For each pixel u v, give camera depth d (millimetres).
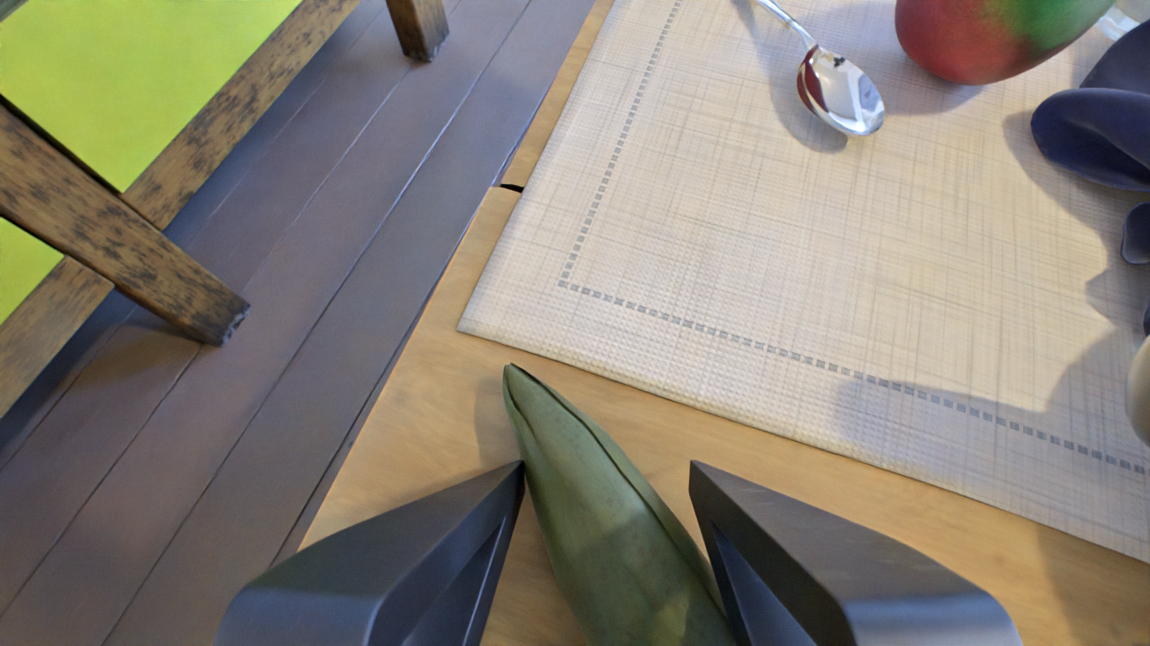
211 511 868
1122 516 154
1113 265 189
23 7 555
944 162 207
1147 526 153
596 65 226
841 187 201
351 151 1174
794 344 175
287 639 65
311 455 906
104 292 743
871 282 185
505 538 126
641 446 161
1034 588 147
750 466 159
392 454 160
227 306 953
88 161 660
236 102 833
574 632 141
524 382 150
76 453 903
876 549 80
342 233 1087
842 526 90
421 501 105
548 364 172
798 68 227
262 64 853
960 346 175
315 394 949
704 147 208
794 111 217
